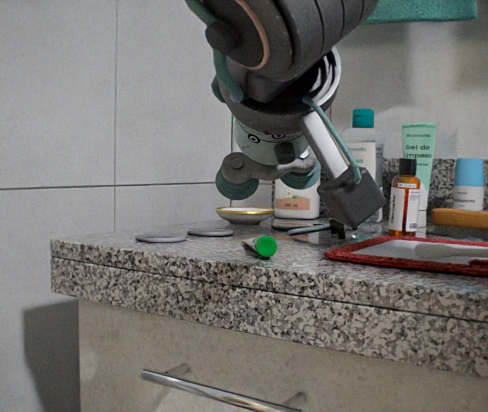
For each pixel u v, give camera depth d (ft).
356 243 2.036
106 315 2.088
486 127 2.845
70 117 2.586
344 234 2.258
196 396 1.886
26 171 2.408
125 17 2.829
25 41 2.361
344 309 1.516
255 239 1.843
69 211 2.613
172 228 2.551
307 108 1.051
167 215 3.180
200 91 3.360
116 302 1.956
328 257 1.789
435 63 2.962
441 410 1.463
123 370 2.058
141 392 2.017
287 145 1.181
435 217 2.440
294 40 0.837
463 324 1.355
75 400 2.690
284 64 0.874
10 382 2.385
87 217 2.704
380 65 3.118
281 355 1.708
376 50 3.126
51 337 2.559
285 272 1.604
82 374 2.176
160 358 1.960
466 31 2.869
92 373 2.146
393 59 3.078
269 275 1.632
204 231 2.297
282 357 1.706
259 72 0.932
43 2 2.421
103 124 2.754
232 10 0.834
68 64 2.557
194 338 1.878
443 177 2.904
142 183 3.002
